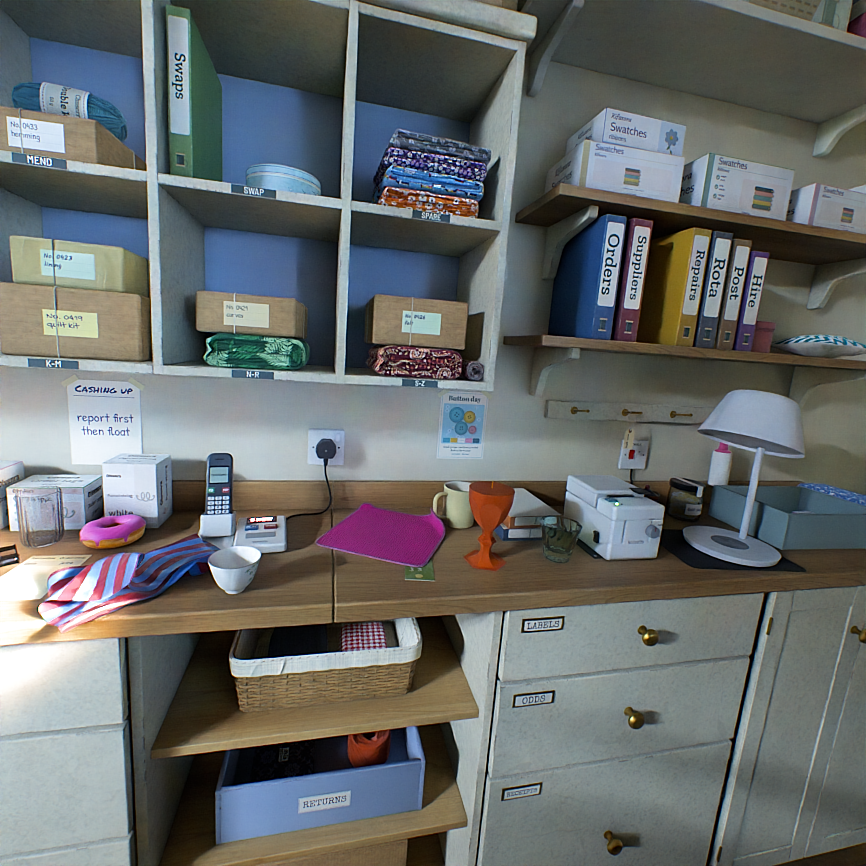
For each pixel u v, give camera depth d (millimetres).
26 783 649
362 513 1064
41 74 831
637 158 917
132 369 717
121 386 956
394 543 914
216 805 802
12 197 788
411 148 770
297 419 1051
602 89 1071
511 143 784
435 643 1034
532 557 902
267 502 1050
